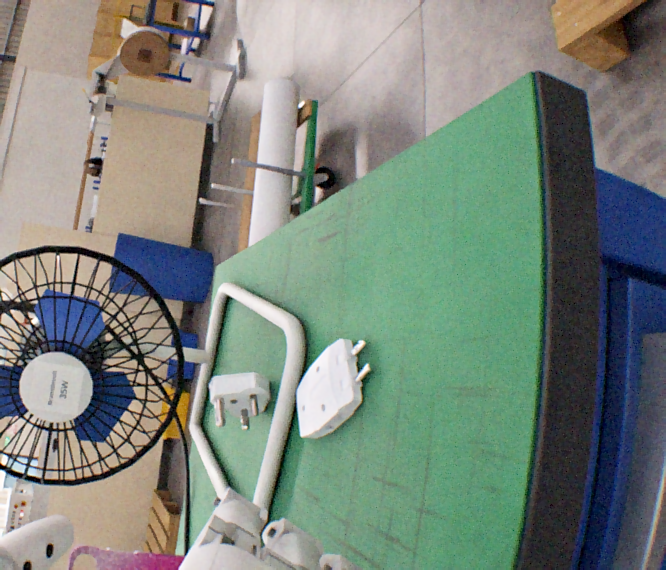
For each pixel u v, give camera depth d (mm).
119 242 4261
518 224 221
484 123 252
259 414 517
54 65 18378
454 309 260
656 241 243
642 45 782
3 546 124
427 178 301
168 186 4953
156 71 4521
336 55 2422
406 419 284
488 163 247
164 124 5041
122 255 4216
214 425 666
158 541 3969
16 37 18580
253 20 4202
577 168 212
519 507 189
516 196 224
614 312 242
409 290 304
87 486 4487
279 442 434
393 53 1876
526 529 185
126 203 4888
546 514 186
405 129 1741
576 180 211
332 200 432
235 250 3720
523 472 192
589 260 205
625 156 848
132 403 4631
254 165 2175
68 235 4750
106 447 4553
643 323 231
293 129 2279
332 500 346
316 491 371
